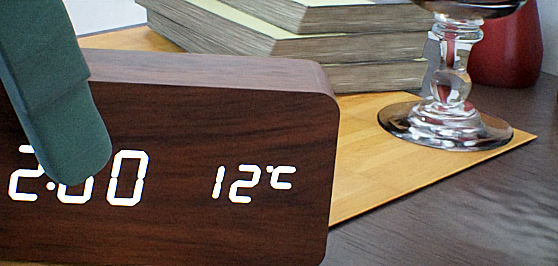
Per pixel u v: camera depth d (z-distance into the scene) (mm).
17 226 380
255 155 376
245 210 383
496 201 479
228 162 376
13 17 315
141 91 365
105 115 367
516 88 649
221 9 614
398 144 533
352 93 600
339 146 524
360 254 419
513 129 569
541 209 474
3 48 316
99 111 366
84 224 381
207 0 634
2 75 329
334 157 378
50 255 385
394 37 603
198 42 632
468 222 455
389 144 532
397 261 415
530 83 654
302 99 370
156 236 385
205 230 385
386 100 598
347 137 537
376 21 592
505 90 643
